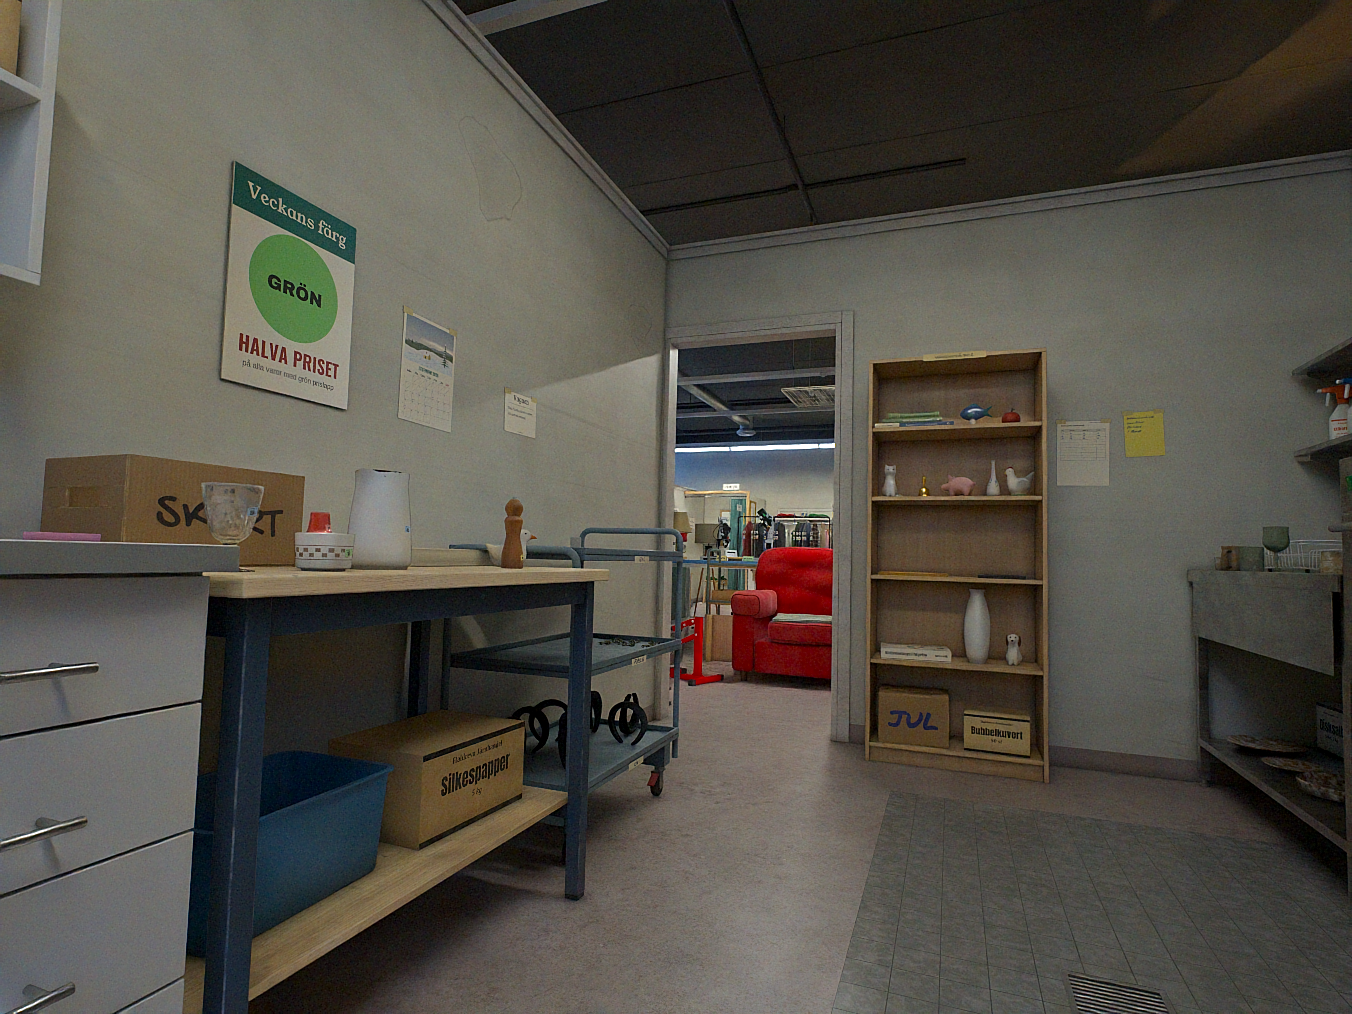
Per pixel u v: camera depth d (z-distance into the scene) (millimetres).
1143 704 3152
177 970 893
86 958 799
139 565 817
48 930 765
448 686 2202
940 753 3149
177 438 1521
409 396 2169
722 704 4429
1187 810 2704
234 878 975
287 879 1235
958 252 3554
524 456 2758
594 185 3291
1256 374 3081
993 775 3087
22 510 1268
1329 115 4101
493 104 2565
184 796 901
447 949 1631
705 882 2001
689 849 2223
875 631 3515
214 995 966
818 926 1777
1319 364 2828
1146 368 3231
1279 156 4518
